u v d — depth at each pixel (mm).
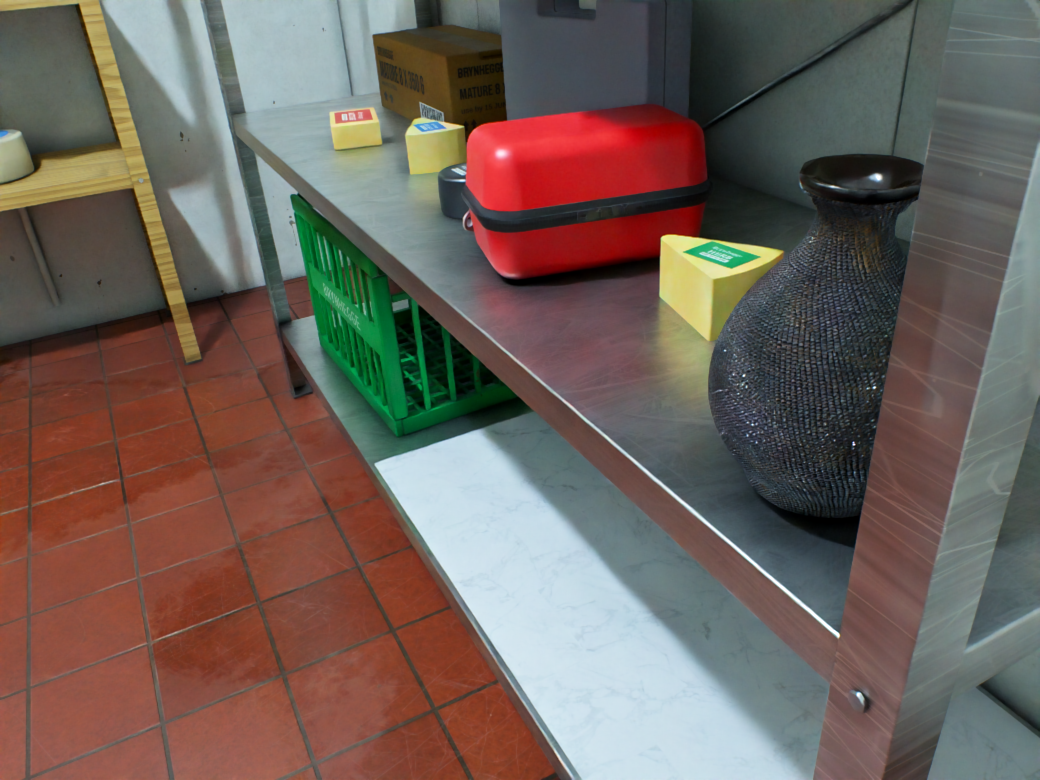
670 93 865
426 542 1088
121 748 1034
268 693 1093
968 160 245
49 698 1110
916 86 727
